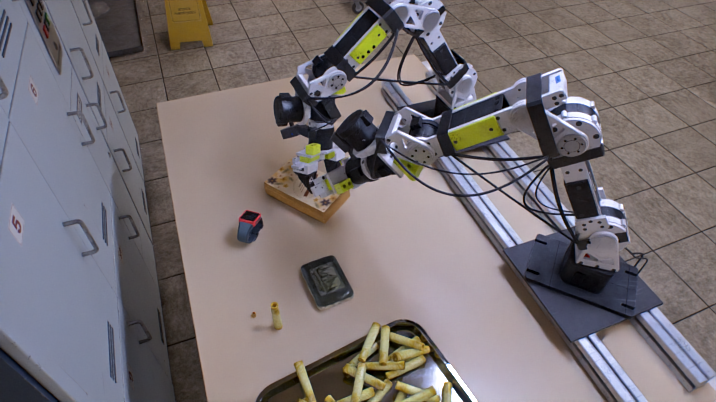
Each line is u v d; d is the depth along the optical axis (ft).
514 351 2.953
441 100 4.116
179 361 5.848
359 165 2.991
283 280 3.291
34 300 2.385
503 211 3.771
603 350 2.820
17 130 2.774
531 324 3.084
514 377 2.837
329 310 3.135
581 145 2.335
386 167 2.821
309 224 3.645
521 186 3.893
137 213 6.180
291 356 2.909
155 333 5.197
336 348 2.951
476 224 3.672
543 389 2.787
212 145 4.269
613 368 2.746
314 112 3.502
